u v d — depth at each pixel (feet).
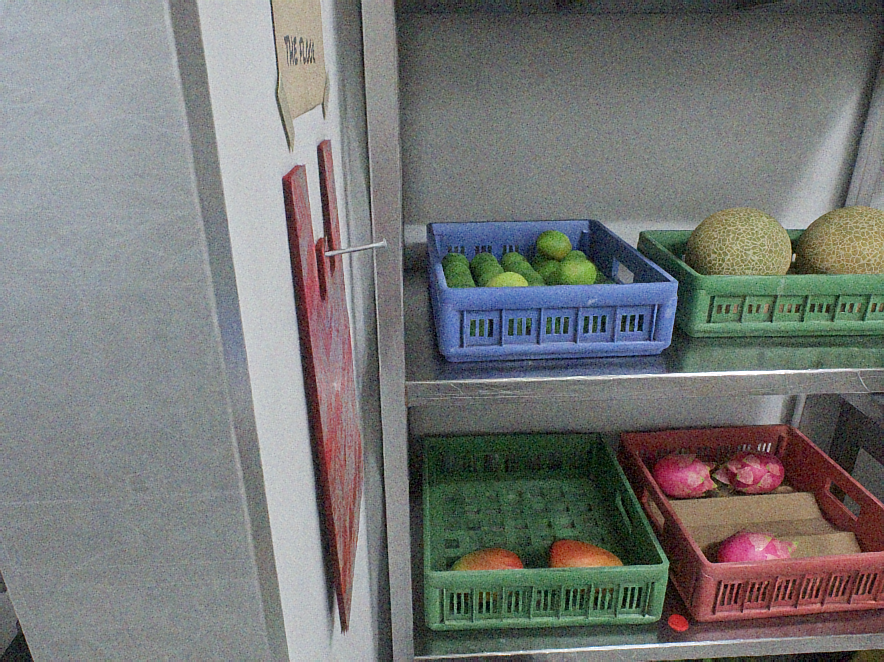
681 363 2.607
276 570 1.001
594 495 4.139
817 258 3.036
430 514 3.969
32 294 0.702
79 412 0.763
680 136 3.663
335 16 2.058
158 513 0.827
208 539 0.848
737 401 4.400
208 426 0.780
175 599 0.886
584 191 3.758
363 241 3.054
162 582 0.873
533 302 2.512
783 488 4.180
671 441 4.226
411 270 3.808
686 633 3.178
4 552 0.854
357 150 2.827
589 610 3.143
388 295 2.309
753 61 3.524
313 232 1.469
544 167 3.689
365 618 2.628
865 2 3.395
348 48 2.504
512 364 2.603
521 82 3.499
